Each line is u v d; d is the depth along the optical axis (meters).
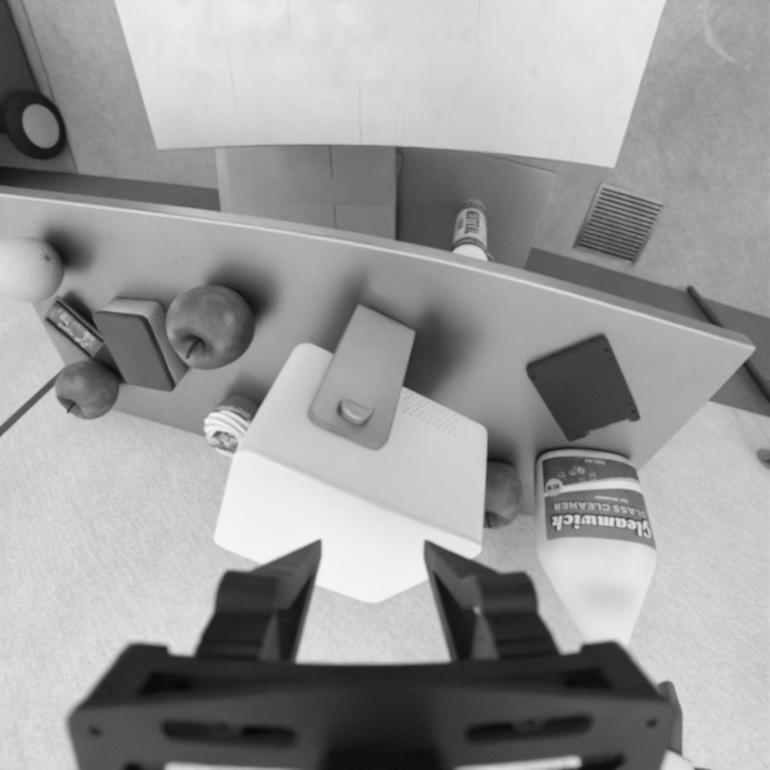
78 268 0.341
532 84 0.281
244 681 0.091
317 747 0.077
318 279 0.304
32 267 0.295
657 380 0.300
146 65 0.319
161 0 0.280
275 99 0.326
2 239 0.333
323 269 0.297
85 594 0.344
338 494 0.207
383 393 0.248
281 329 0.347
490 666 0.097
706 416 0.664
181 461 0.471
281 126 0.343
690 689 0.343
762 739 0.312
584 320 0.280
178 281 0.330
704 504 0.518
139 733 0.076
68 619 0.326
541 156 0.319
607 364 0.293
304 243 0.284
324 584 0.323
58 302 0.362
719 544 0.471
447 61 0.282
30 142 0.980
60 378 0.400
